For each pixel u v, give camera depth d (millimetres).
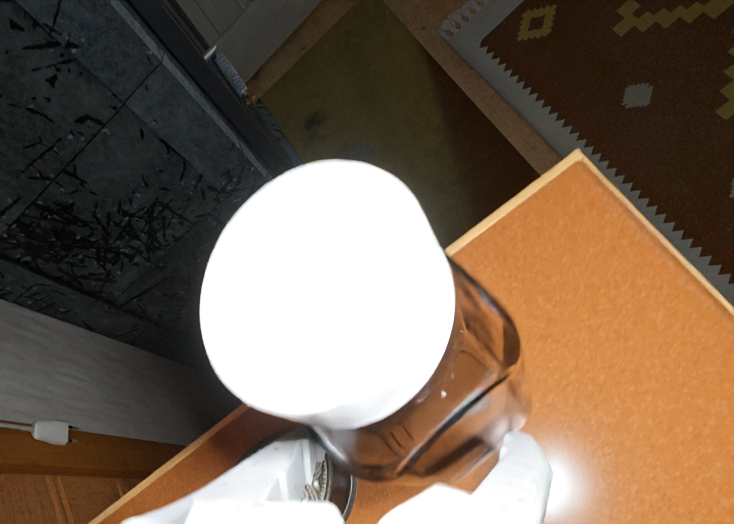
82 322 833
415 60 1283
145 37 540
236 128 873
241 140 716
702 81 1004
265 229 86
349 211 80
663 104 1026
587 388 178
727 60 996
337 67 1381
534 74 1146
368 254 77
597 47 1098
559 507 176
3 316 725
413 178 1234
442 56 1256
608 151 1055
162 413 927
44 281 730
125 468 715
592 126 1076
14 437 585
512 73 1168
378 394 80
